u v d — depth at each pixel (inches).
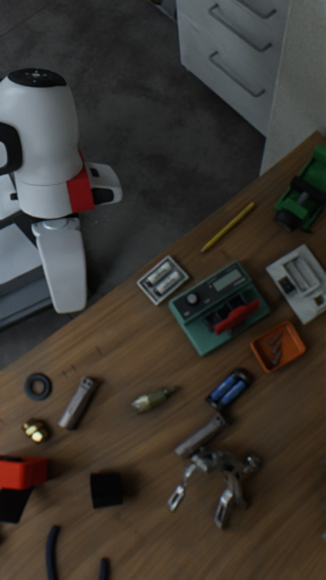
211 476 28.41
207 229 37.09
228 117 78.15
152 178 76.38
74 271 25.68
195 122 79.15
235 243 36.04
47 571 27.91
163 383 32.51
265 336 32.10
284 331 31.91
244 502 26.92
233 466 26.81
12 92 25.96
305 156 37.80
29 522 29.56
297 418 28.77
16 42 96.77
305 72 37.18
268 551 26.51
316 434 28.08
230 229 36.64
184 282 35.63
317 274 33.02
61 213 27.08
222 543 26.92
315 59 35.21
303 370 30.22
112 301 36.26
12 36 97.80
